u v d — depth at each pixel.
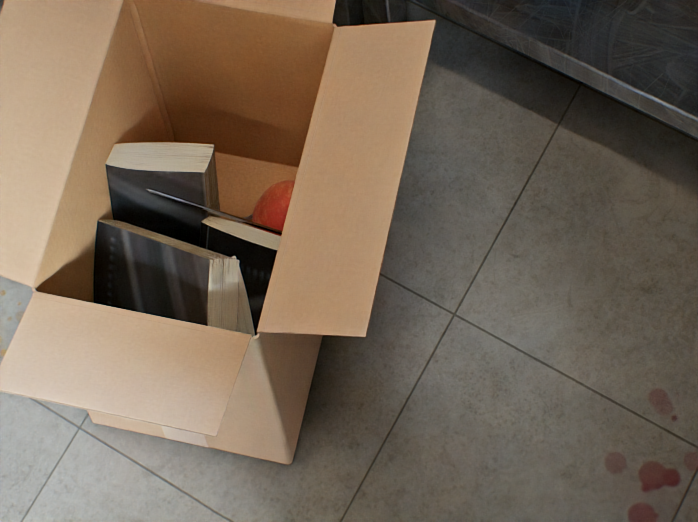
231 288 1.752
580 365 1.897
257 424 1.810
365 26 1.762
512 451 1.863
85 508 1.883
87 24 1.801
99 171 1.824
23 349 1.638
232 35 1.844
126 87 1.868
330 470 1.874
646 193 1.977
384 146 1.682
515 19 1.851
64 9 1.802
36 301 1.676
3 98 1.753
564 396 1.883
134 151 1.849
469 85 2.060
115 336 1.645
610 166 1.996
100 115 1.802
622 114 2.023
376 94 1.715
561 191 1.989
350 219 1.659
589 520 1.822
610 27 1.835
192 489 1.880
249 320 1.811
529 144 2.019
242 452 1.884
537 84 2.051
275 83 1.898
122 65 1.845
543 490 1.841
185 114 1.997
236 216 1.858
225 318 1.753
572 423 1.869
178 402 1.593
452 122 2.041
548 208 1.981
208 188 1.849
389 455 1.875
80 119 1.761
